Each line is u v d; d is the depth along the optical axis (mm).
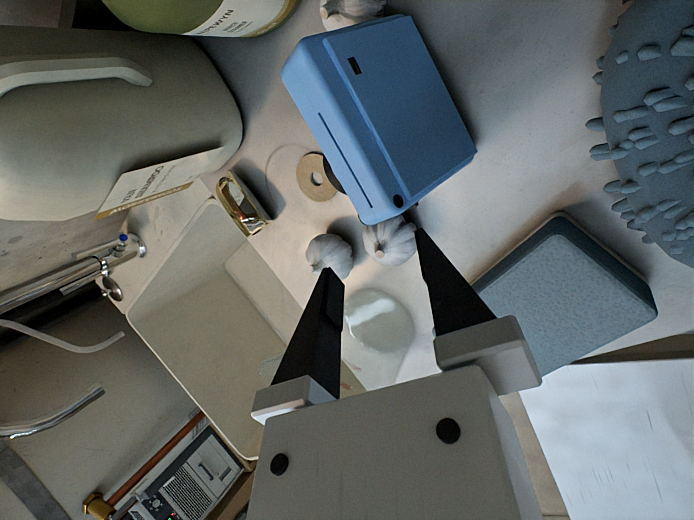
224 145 415
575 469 543
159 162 350
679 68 205
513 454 98
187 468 2174
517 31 273
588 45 258
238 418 986
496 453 86
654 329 317
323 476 104
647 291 280
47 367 875
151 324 951
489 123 309
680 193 229
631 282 276
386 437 102
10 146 258
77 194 302
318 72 235
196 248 780
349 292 468
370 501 93
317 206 433
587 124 257
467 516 80
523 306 310
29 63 249
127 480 865
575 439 520
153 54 356
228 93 410
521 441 1589
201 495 2159
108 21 376
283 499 105
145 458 943
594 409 486
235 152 457
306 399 135
